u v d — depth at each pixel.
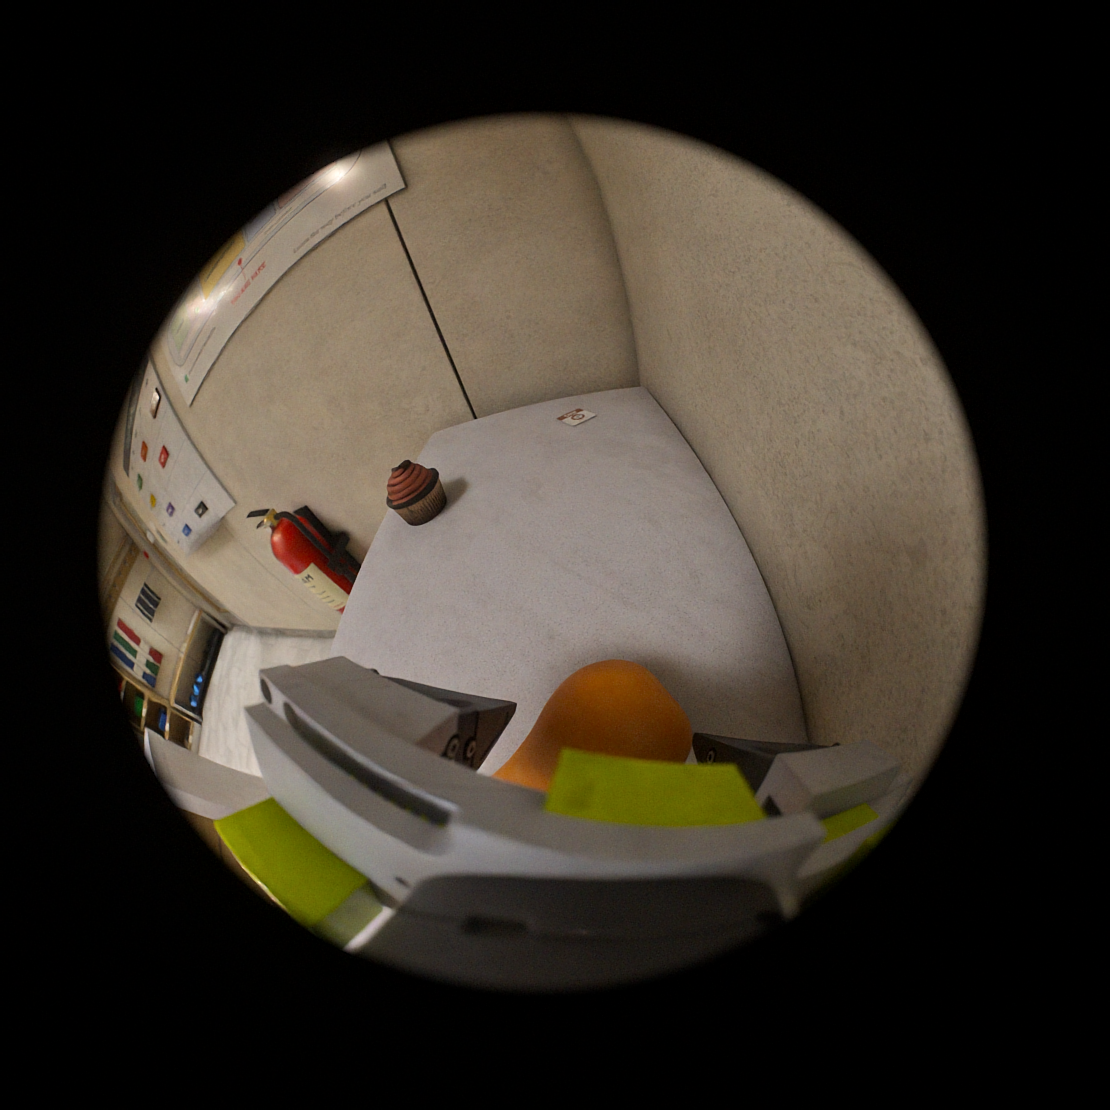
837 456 0.079
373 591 0.257
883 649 0.056
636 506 0.242
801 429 0.101
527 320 0.362
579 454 0.311
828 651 0.096
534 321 0.363
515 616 0.204
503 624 0.202
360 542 0.775
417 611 0.228
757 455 0.154
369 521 0.708
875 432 0.051
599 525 0.238
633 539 0.221
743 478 0.182
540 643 0.186
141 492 0.429
